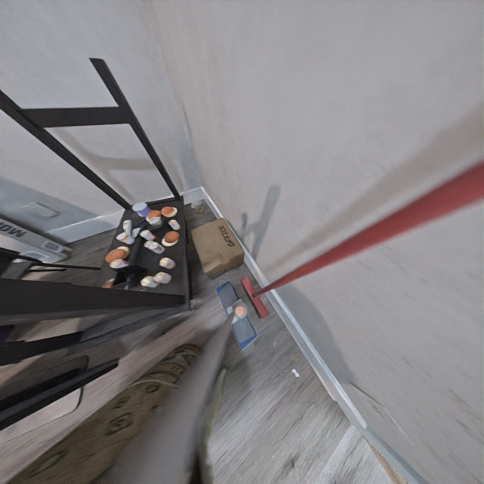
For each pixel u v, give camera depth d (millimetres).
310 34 137
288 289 509
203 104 447
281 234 371
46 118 482
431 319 153
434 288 139
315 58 142
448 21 80
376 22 101
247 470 447
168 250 698
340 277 248
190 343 663
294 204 270
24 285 138
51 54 510
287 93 184
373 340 245
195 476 252
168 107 795
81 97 615
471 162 93
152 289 566
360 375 334
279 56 172
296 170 228
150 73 667
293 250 352
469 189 73
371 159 138
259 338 679
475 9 73
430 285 141
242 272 914
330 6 117
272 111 219
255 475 442
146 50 613
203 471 253
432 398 194
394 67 103
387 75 107
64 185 810
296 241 322
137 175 981
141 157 911
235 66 246
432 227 122
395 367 228
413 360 194
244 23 194
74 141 702
